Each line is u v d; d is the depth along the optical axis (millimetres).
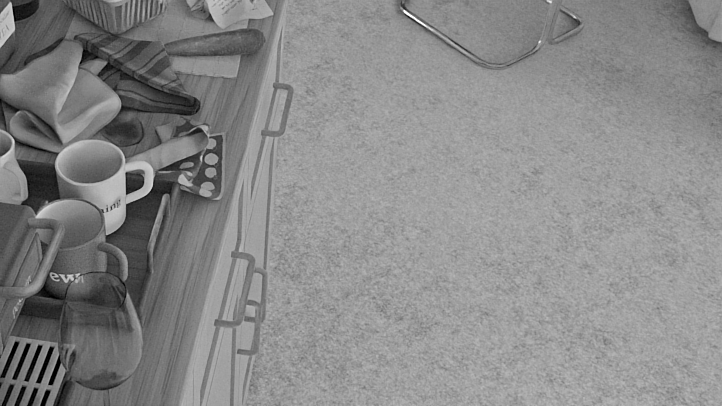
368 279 2553
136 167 1339
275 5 1776
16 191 1361
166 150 1472
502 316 2489
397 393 2313
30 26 1697
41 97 1505
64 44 1645
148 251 1263
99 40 1633
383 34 3303
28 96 1516
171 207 1369
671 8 3494
